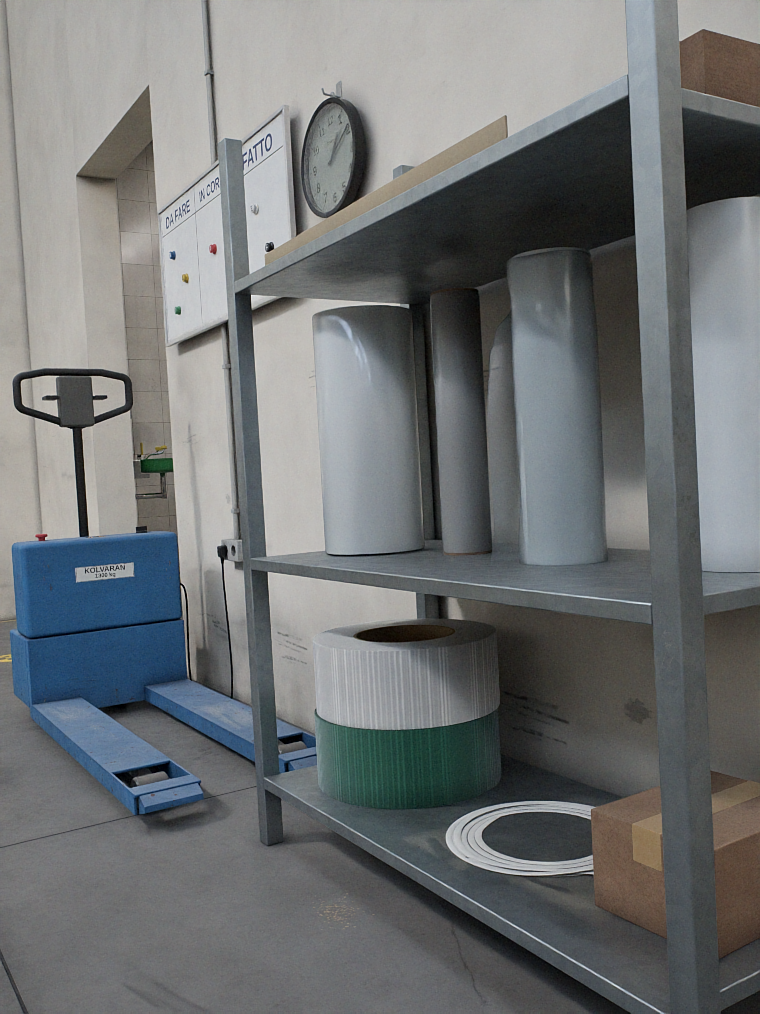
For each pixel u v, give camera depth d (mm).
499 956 1492
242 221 1963
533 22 1835
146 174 5923
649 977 1135
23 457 5967
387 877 1808
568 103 1768
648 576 1277
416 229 1517
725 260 1244
